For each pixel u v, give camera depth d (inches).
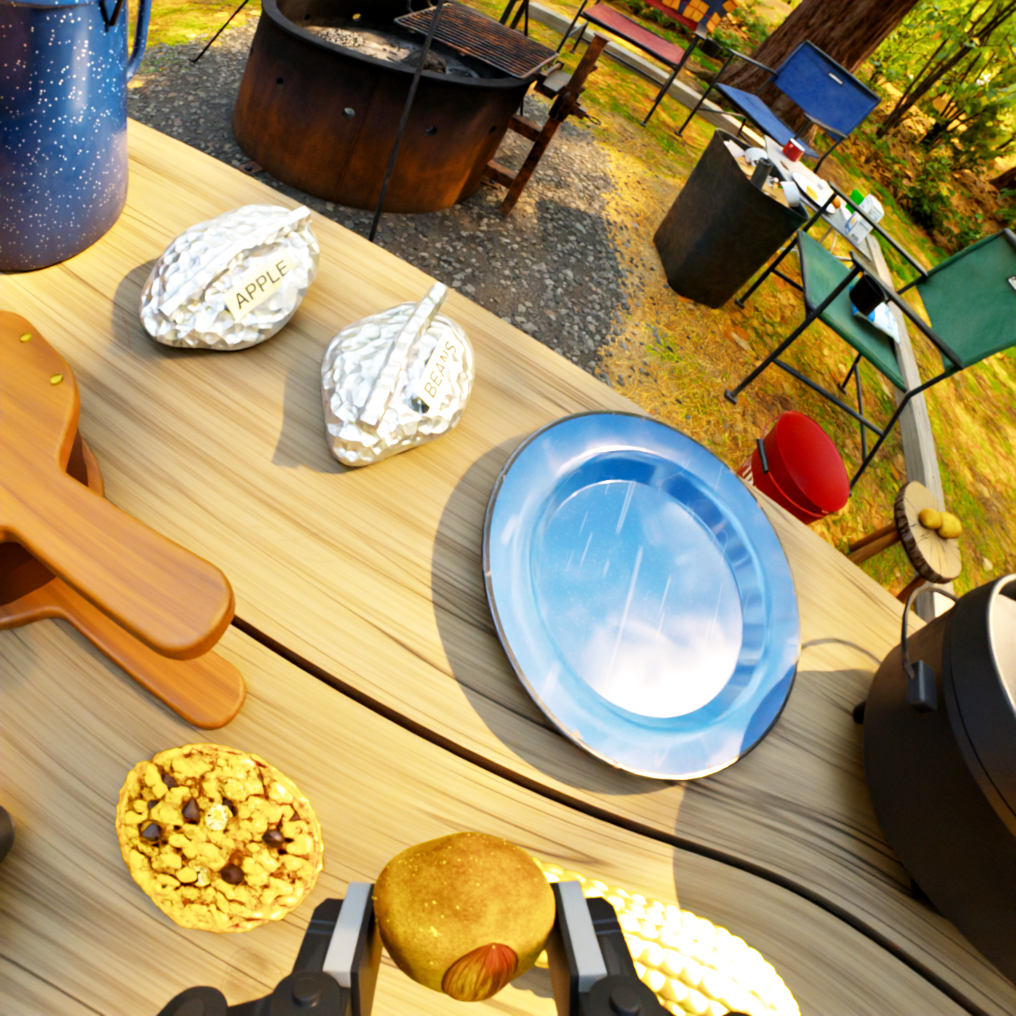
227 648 10.97
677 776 11.32
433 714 11.56
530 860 4.51
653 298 77.55
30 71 9.68
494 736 11.67
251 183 17.91
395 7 74.64
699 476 16.35
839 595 16.99
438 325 14.79
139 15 13.82
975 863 9.69
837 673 15.29
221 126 69.29
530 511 13.91
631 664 13.35
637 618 14.05
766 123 105.83
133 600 7.13
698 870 10.97
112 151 13.26
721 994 8.29
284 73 57.37
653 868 10.80
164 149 17.66
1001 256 58.02
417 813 10.36
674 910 9.13
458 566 13.48
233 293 13.54
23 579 9.57
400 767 10.78
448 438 15.19
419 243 67.94
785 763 13.14
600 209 85.80
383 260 17.80
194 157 17.84
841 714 14.53
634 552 15.04
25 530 7.55
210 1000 3.13
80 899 7.49
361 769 10.54
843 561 17.88
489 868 4.19
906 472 82.13
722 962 8.49
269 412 13.96
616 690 12.88
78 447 10.34
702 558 15.67
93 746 9.02
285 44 55.15
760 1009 8.35
